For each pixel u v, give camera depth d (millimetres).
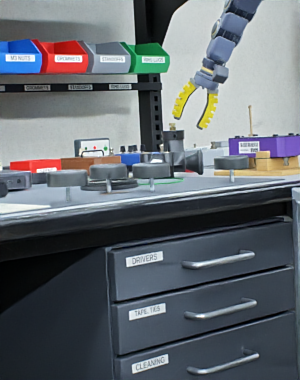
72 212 1110
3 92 1879
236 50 2567
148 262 1261
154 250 1268
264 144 1592
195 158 1630
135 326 1247
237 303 1386
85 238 1217
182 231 1339
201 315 1289
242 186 1351
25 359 1445
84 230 1125
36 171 1734
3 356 1505
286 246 1461
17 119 2080
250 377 1410
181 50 2423
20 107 2084
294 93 2744
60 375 1361
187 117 2444
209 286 1344
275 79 2683
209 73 1595
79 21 2192
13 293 1457
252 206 1337
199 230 1368
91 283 1268
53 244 1182
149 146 2192
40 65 1786
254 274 1421
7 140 2063
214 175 1658
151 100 2176
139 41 2185
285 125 2720
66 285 1323
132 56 1959
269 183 1384
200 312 1332
